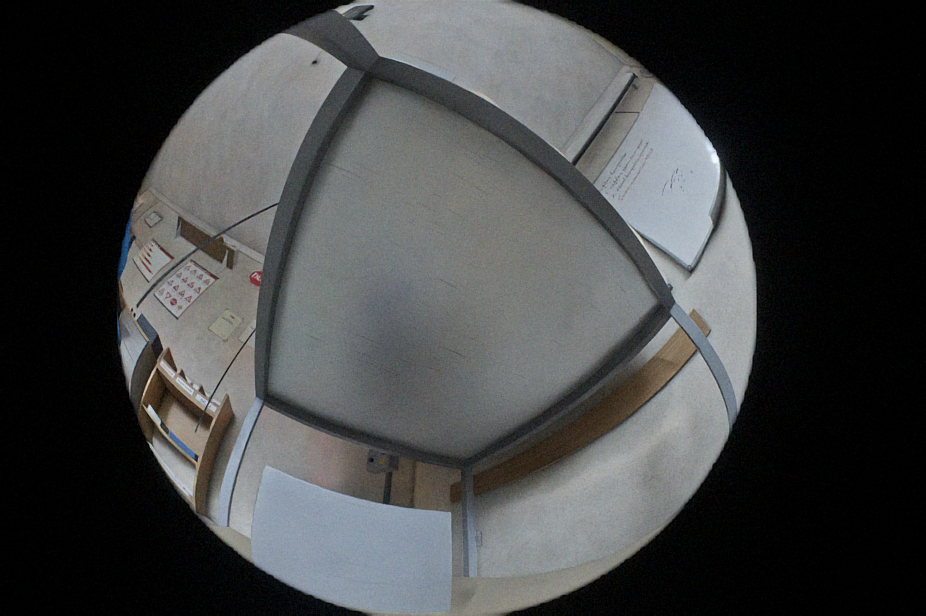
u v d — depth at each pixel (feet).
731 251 1.112
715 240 1.429
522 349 2.017
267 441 4.034
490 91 4.953
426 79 0.866
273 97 4.477
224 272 6.331
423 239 1.508
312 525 0.677
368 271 1.630
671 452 1.262
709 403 1.076
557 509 2.074
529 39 3.477
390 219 1.435
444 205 1.388
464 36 3.719
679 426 1.348
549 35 3.109
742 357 0.726
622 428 2.040
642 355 2.246
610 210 1.218
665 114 1.994
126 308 1.705
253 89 3.970
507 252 1.547
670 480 1.028
